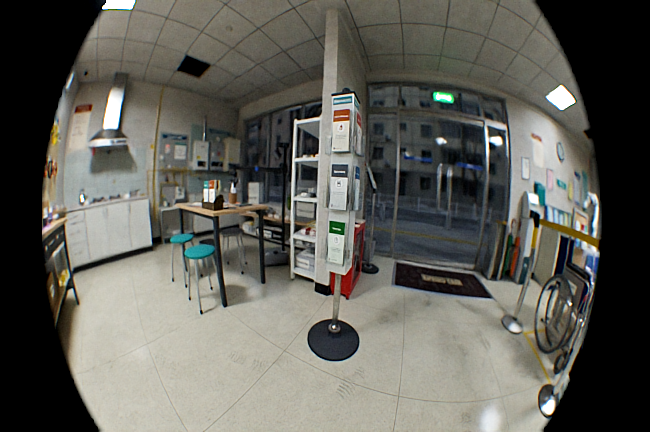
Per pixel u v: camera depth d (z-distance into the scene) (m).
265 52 2.046
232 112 3.845
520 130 1.310
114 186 1.449
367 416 0.605
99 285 0.736
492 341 0.793
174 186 2.736
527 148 1.278
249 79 2.737
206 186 1.303
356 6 1.220
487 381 0.518
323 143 1.564
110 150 1.235
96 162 0.970
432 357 0.891
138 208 1.729
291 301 1.586
